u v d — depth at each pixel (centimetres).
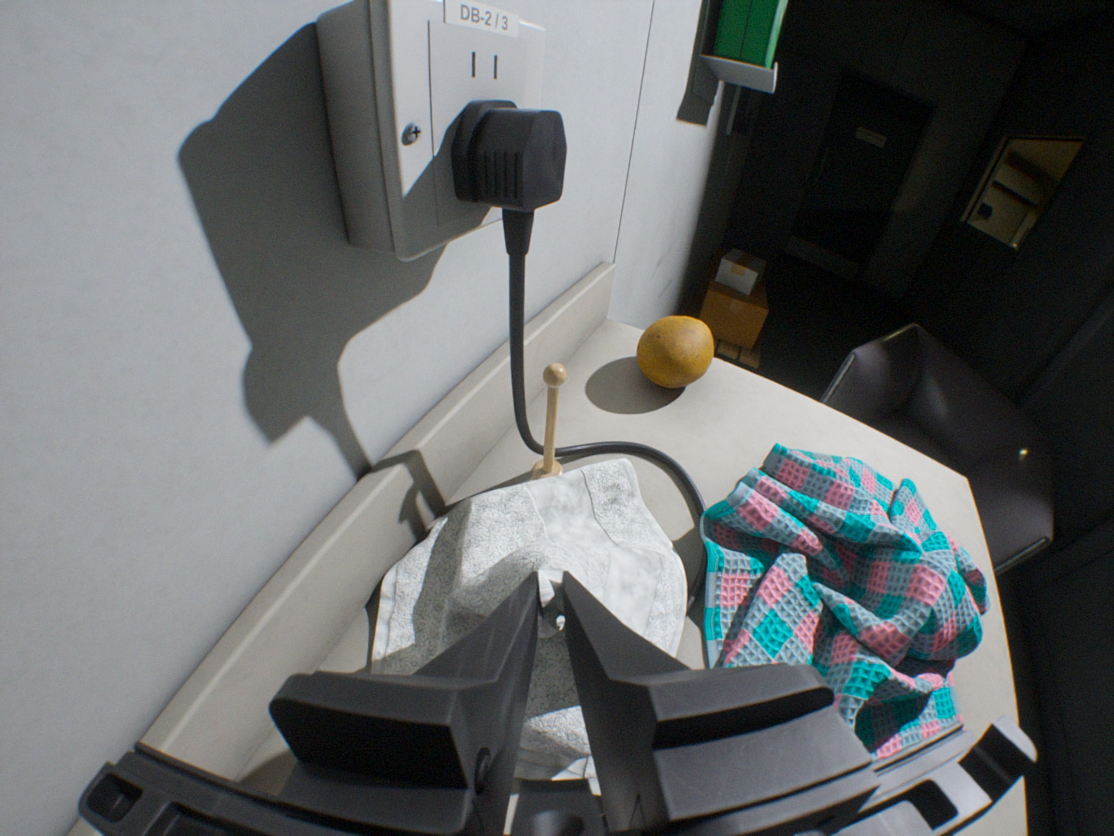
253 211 8.3
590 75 20.2
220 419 10.0
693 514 26.5
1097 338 89.1
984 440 82.5
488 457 28.6
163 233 6.1
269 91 6.6
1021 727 65.1
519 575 12.8
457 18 7.3
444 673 6.1
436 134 9.4
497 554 20.3
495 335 25.7
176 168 5.6
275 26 5.6
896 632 15.3
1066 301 106.2
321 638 16.6
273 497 13.3
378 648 18.1
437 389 22.0
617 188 34.0
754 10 30.1
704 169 75.9
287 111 7.4
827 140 259.7
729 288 119.4
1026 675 77.6
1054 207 111.8
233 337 9.5
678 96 38.0
